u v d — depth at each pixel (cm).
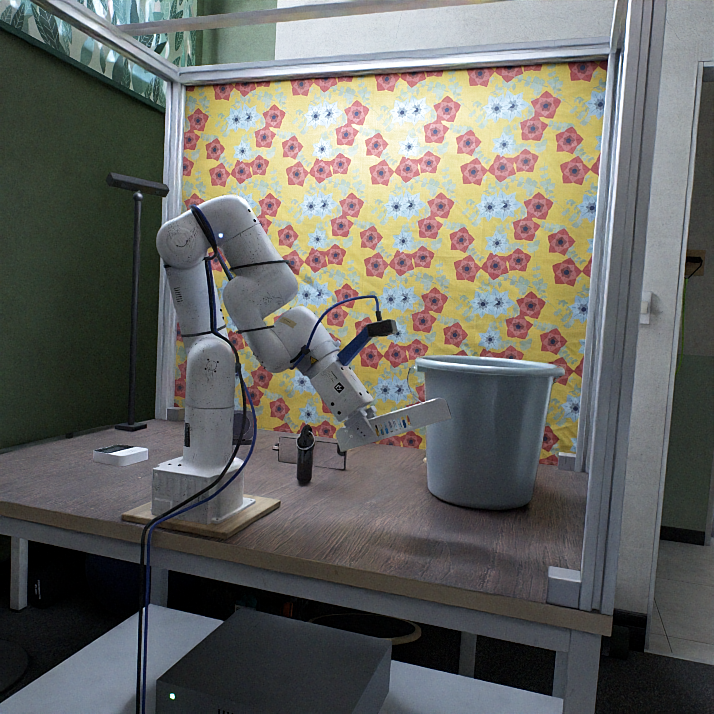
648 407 223.4
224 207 100.9
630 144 74.8
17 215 236.0
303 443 128.4
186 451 104.4
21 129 234.7
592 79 151.4
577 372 155.9
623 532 228.1
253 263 102.4
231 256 103.1
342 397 104.0
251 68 175.4
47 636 214.1
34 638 212.3
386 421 103.8
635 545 227.1
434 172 164.3
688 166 215.6
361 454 158.8
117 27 159.1
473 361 138.3
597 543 78.4
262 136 178.9
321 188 174.2
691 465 342.9
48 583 230.0
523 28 229.3
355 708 128.0
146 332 315.0
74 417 272.2
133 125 293.8
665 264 219.4
